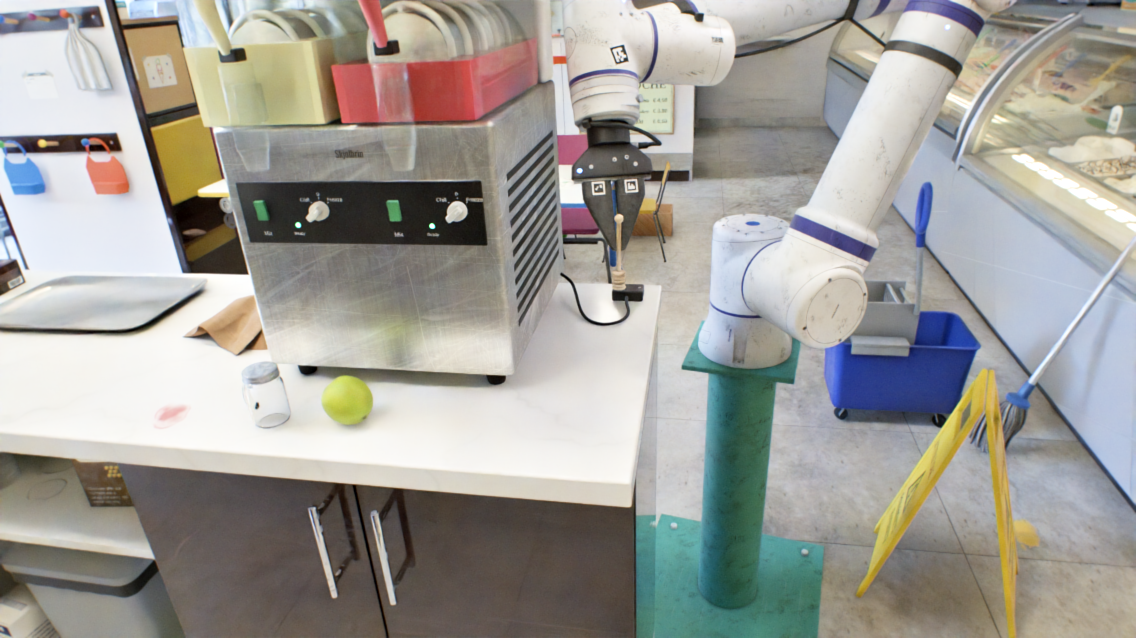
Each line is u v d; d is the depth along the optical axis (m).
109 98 2.901
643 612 1.220
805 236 1.262
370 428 0.999
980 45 5.671
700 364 1.509
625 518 0.945
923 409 2.449
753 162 6.189
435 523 1.013
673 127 5.496
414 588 1.080
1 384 1.171
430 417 1.017
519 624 1.072
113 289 1.538
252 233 1.020
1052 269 2.485
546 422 0.991
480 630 1.094
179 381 1.151
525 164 1.069
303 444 0.970
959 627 1.733
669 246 4.338
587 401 1.035
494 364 1.044
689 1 1.164
